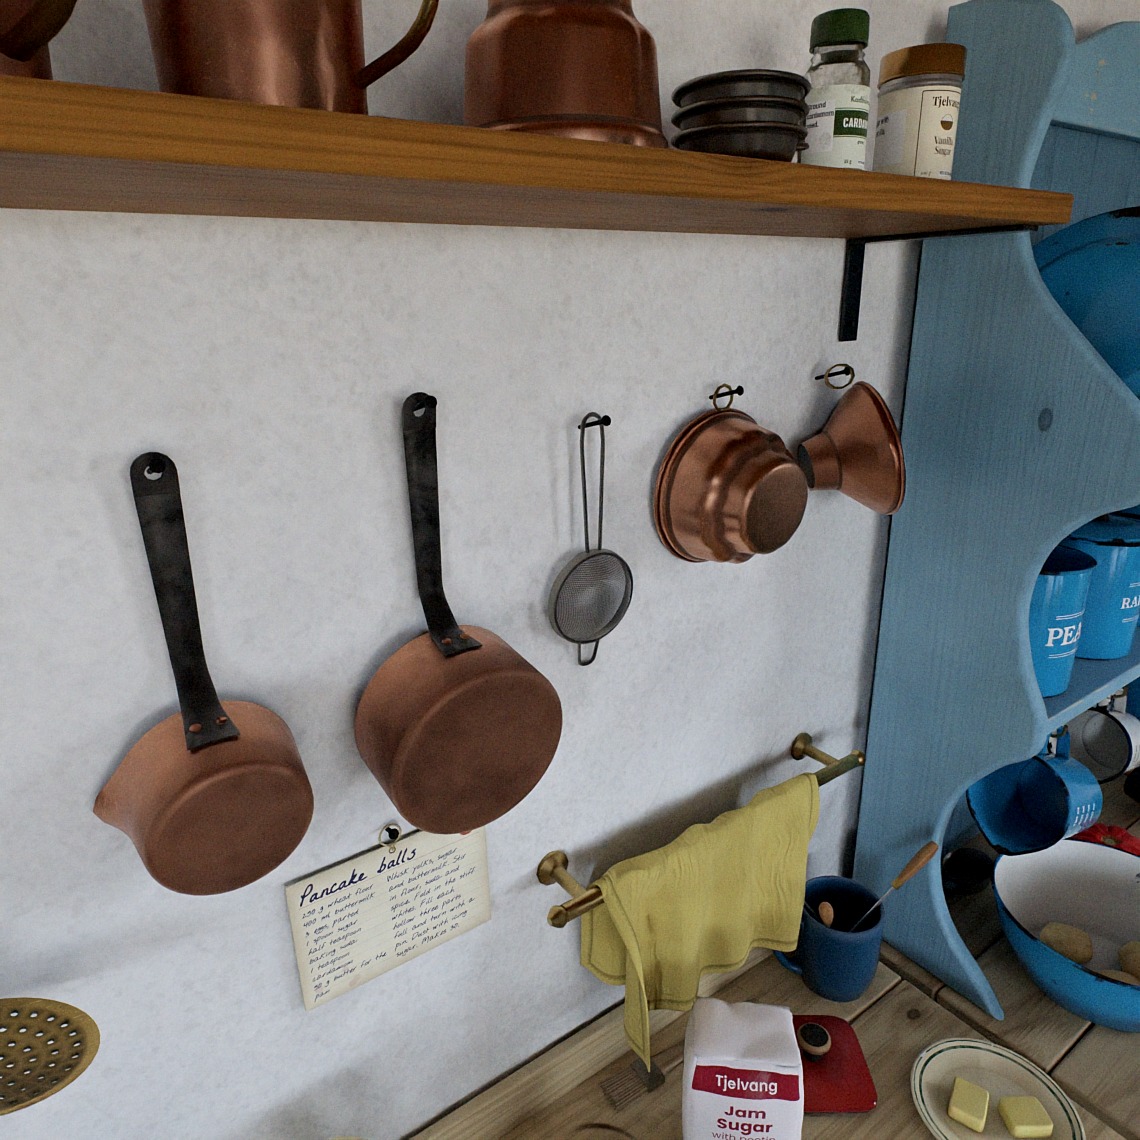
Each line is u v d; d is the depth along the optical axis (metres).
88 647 0.424
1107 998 0.763
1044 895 0.941
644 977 0.700
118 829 0.457
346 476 0.483
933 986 0.860
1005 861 0.921
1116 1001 0.760
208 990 0.515
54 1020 0.436
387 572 0.514
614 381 0.582
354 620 0.509
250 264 0.424
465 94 0.394
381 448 0.491
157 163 0.256
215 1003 0.521
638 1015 0.658
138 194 0.324
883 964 0.865
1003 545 0.710
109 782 0.435
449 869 0.596
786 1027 0.628
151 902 0.479
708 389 0.638
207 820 0.417
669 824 0.749
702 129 0.454
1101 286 0.668
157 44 0.303
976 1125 0.683
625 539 0.628
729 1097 0.611
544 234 0.520
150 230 0.394
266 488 0.457
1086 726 0.965
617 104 0.372
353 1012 0.588
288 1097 0.573
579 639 0.604
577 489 0.587
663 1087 0.735
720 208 0.424
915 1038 0.778
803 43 0.606
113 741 0.443
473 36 0.382
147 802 0.410
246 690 0.479
